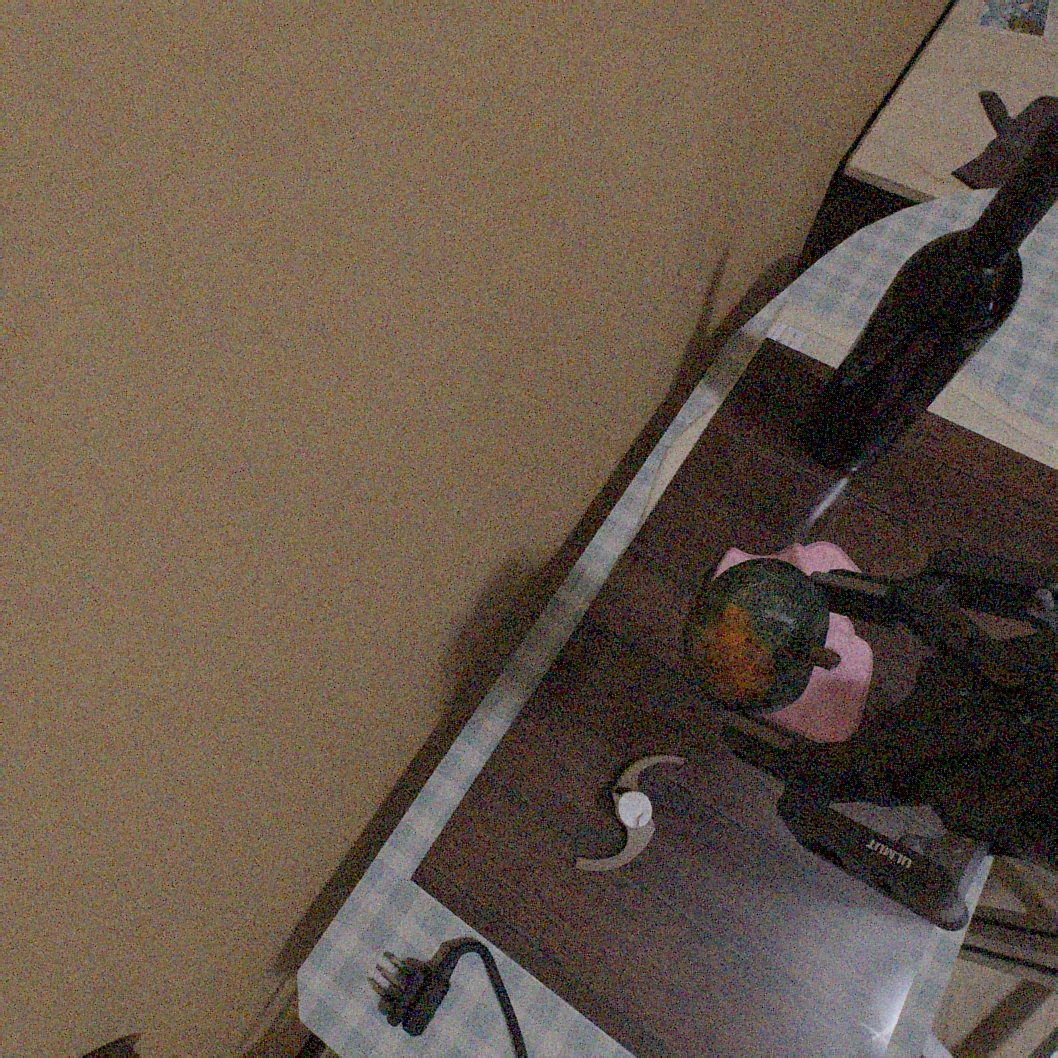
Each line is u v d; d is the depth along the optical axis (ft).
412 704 1.548
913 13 2.567
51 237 0.379
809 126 2.001
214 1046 1.617
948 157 2.834
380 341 0.702
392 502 0.921
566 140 0.816
